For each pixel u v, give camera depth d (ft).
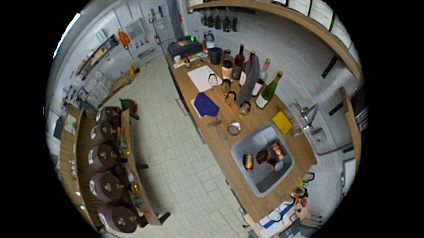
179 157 4.269
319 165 0.779
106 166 1.804
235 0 0.627
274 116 1.675
